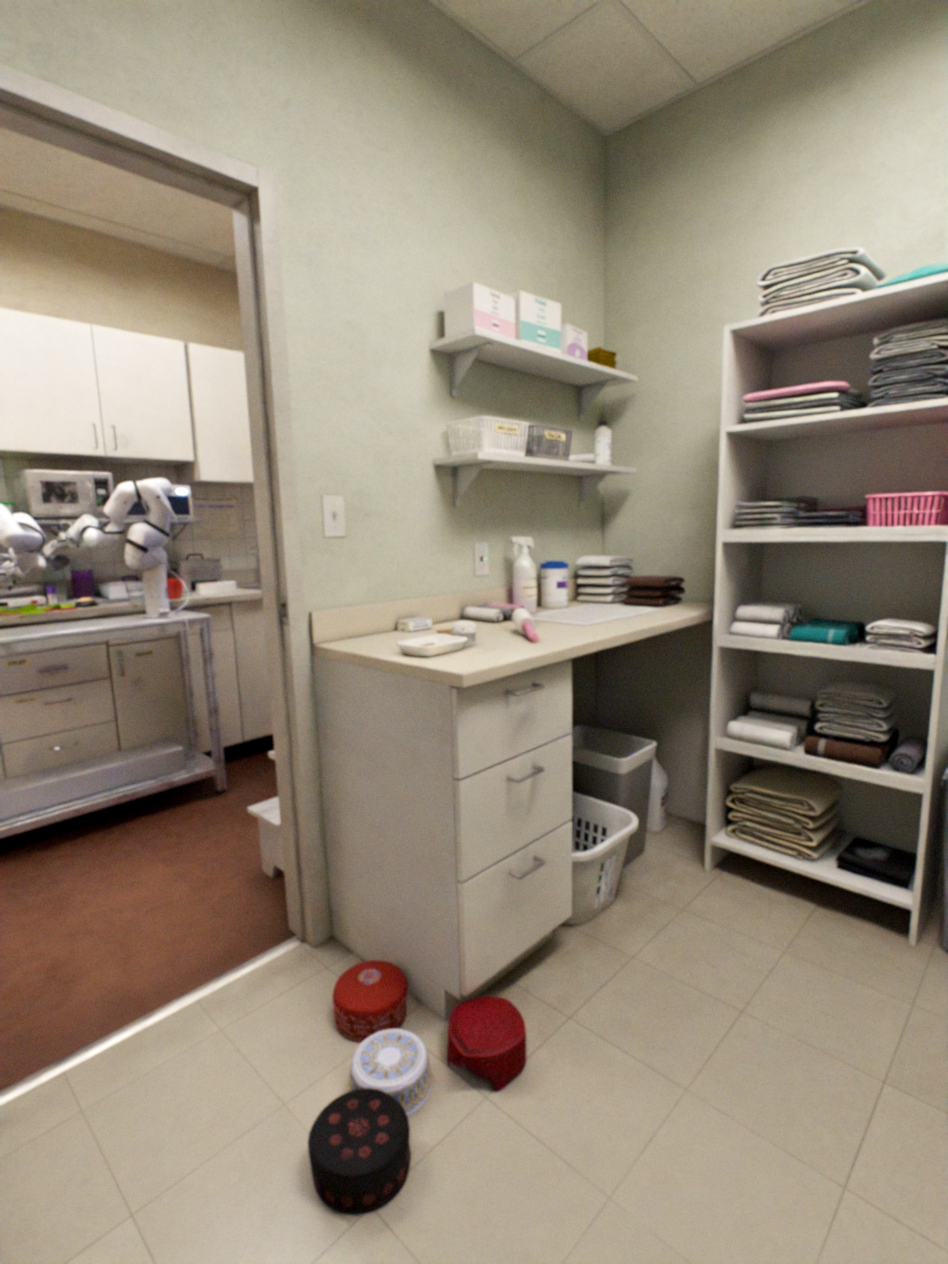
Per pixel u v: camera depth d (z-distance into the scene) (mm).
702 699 2493
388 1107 1244
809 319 1843
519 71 2137
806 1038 1486
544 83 2203
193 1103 1357
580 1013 1583
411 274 1894
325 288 1694
